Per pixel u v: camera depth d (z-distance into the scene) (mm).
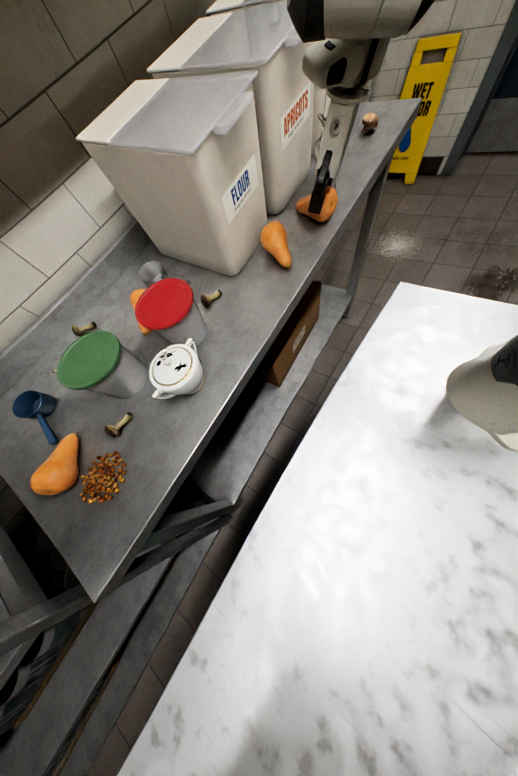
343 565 366
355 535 376
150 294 506
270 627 359
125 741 1005
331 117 446
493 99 1584
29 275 599
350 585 356
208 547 1041
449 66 1422
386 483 393
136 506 438
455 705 299
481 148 1760
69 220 618
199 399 498
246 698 340
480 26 1306
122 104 524
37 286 618
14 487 517
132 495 449
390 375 460
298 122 579
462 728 293
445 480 379
